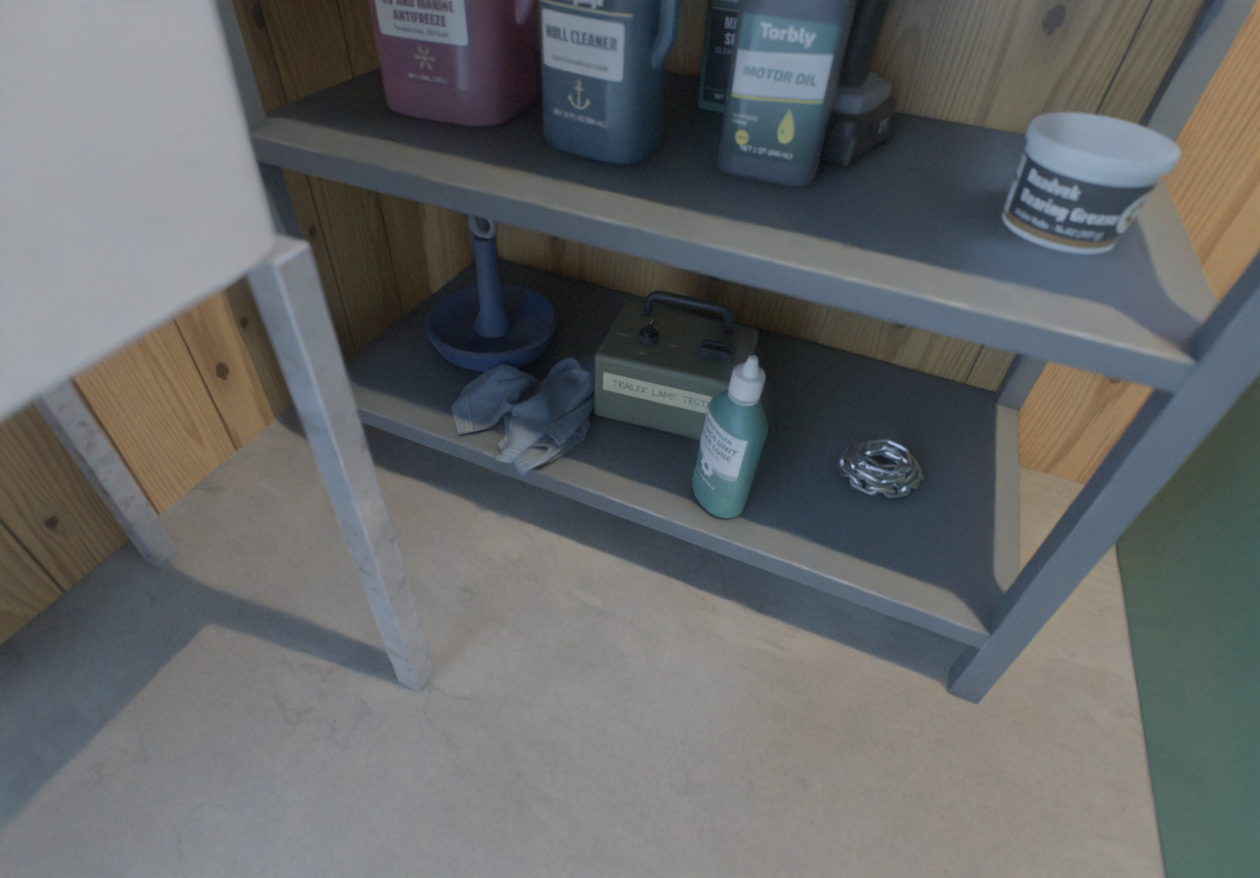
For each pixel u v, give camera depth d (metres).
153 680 0.790
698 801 0.721
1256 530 0.710
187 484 0.994
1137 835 0.716
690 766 0.746
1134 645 0.874
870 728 0.786
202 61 0.336
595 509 1.008
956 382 1.062
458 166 0.681
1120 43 0.747
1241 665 0.671
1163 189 0.720
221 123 0.357
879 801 0.729
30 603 0.832
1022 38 0.778
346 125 0.750
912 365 1.084
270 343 1.061
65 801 0.694
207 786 0.710
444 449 0.934
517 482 1.040
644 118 0.678
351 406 0.524
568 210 0.621
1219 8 0.673
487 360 0.969
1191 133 0.770
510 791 0.719
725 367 0.883
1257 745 0.620
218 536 0.942
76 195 0.303
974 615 0.753
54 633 0.827
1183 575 0.810
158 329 0.881
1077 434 1.044
